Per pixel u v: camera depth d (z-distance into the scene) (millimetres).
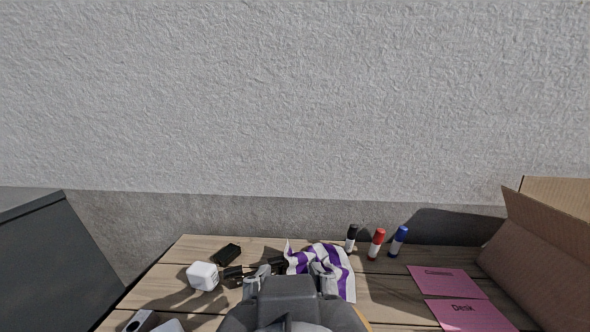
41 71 387
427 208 515
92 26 347
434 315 355
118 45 360
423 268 456
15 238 352
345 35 339
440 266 466
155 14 335
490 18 320
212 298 377
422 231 555
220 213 552
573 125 397
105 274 524
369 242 541
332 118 409
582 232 266
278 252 496
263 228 574
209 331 323
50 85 399
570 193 389
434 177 468
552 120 394
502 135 413
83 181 516
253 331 97
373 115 403
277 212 542
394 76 367
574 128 400
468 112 393
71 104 417
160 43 356
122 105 414
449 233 555
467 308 368
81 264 463
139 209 557
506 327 338
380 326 336
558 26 321
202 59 366
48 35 356
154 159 475
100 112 423
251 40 348
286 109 404
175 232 597
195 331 322
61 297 427
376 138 427
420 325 342
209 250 497
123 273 714
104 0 328
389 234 566
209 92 394
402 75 365
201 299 374
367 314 355
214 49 357
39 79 395
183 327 328
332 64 361
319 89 383
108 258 674
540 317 341
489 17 319
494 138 417
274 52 355
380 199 506
